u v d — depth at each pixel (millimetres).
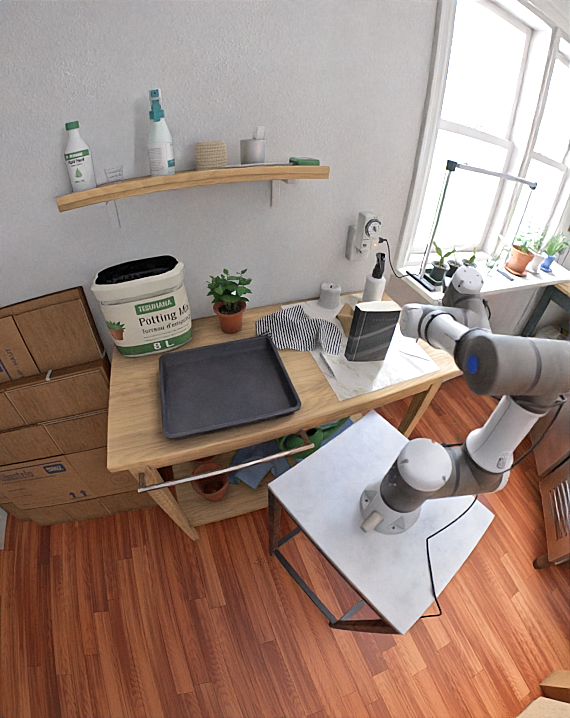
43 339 760
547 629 749
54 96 440
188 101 563
